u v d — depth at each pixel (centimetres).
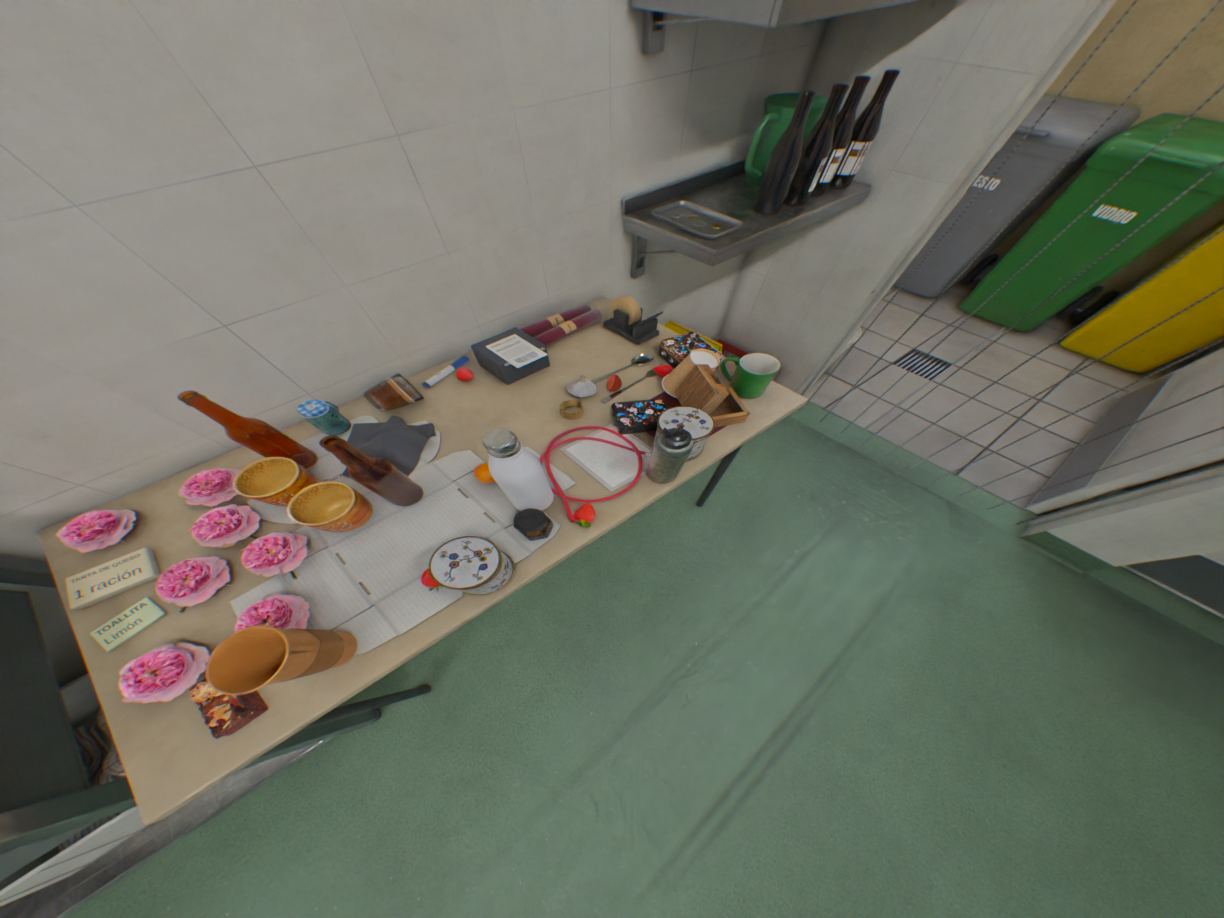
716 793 106.2
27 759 53.9
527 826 102.8
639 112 76.7
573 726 114.9
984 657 124.0
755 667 123.0
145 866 99.3
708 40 73.8
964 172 90.0
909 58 81.5
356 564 67.1
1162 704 116.6
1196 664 122.4
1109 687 119.1
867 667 122.7
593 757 110.8
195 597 62.5
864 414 179.7
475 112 61.7
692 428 71.2
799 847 100.1
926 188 94.0
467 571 56.7
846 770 108.7
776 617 131.2
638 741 112.7
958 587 136.2
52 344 54.2
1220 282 153.5
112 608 63.6
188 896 96.3
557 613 132.6
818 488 158.7
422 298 80.3
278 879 97.8
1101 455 144.9
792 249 125.3
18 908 82.1
